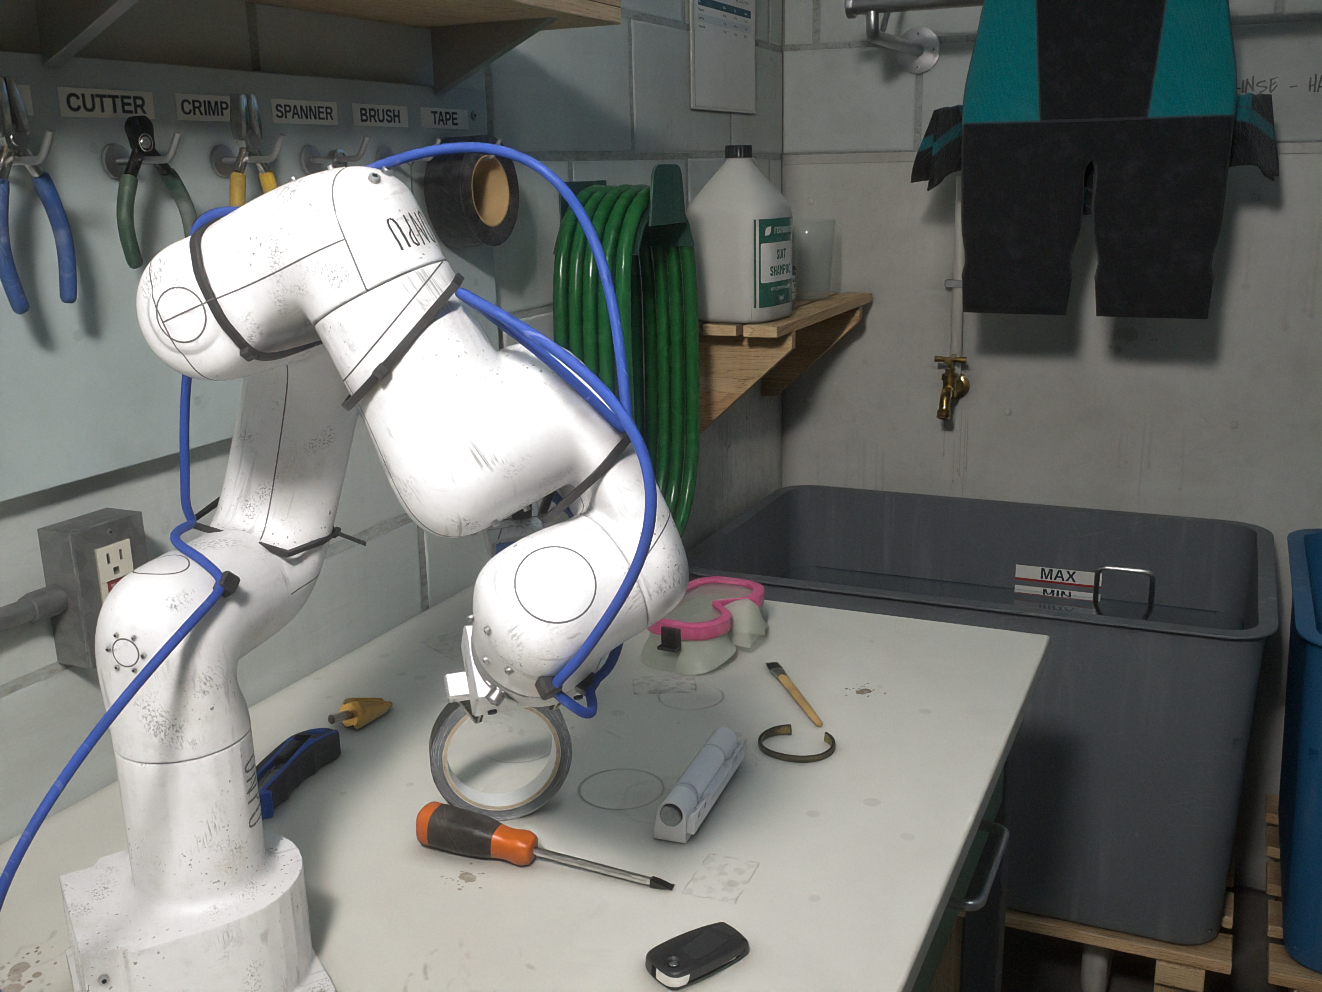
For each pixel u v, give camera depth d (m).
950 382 2.389
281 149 1.188
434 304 0.633
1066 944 2.309
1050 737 1.896
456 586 1.560
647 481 0.595
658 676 1.283
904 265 2.456
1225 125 1.850
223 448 1.177
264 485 0.812
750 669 1.295
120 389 1.040
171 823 0.737
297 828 0.998
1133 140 1.906
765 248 1.982
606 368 1.667
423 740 1.150
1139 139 1.902
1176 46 1.852
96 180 1.000
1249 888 2.469
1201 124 1.861
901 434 2.541
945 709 1.189
